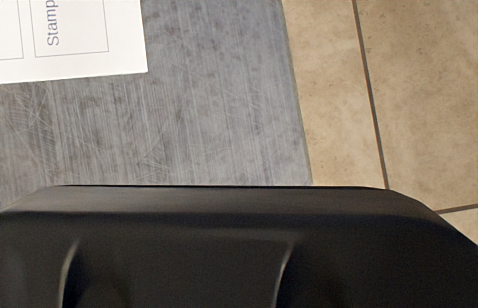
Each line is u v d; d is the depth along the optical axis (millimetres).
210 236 92
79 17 508
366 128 1470
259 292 92
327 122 1462
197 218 92
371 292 91
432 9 1501
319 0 1476
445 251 90
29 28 504
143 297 93
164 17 518
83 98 508
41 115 504
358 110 1470
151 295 93
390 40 1487
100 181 505
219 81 519
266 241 92
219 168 515
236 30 523
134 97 512
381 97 1477
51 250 94
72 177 503
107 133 508
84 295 96
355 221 91
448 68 1497
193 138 514
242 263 92
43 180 501
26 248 94
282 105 523
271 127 521
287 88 524
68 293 95
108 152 507
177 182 511
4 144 500
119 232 93
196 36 519
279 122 522
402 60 1487
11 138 501
